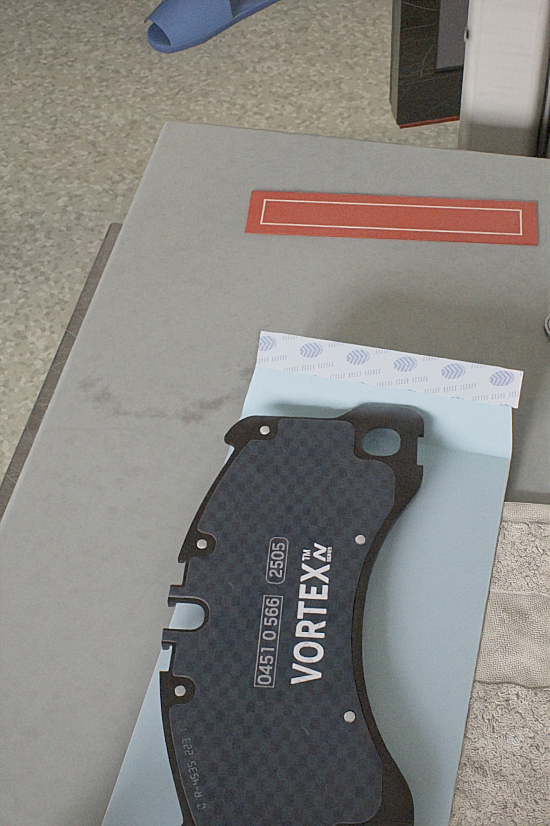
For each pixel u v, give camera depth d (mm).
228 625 515
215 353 625
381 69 1971
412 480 555
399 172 703
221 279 657
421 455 577
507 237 667
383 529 540
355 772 475
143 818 477
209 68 1987
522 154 779
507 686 506
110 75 1985
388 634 521
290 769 477
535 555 543
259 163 711
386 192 693
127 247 674
